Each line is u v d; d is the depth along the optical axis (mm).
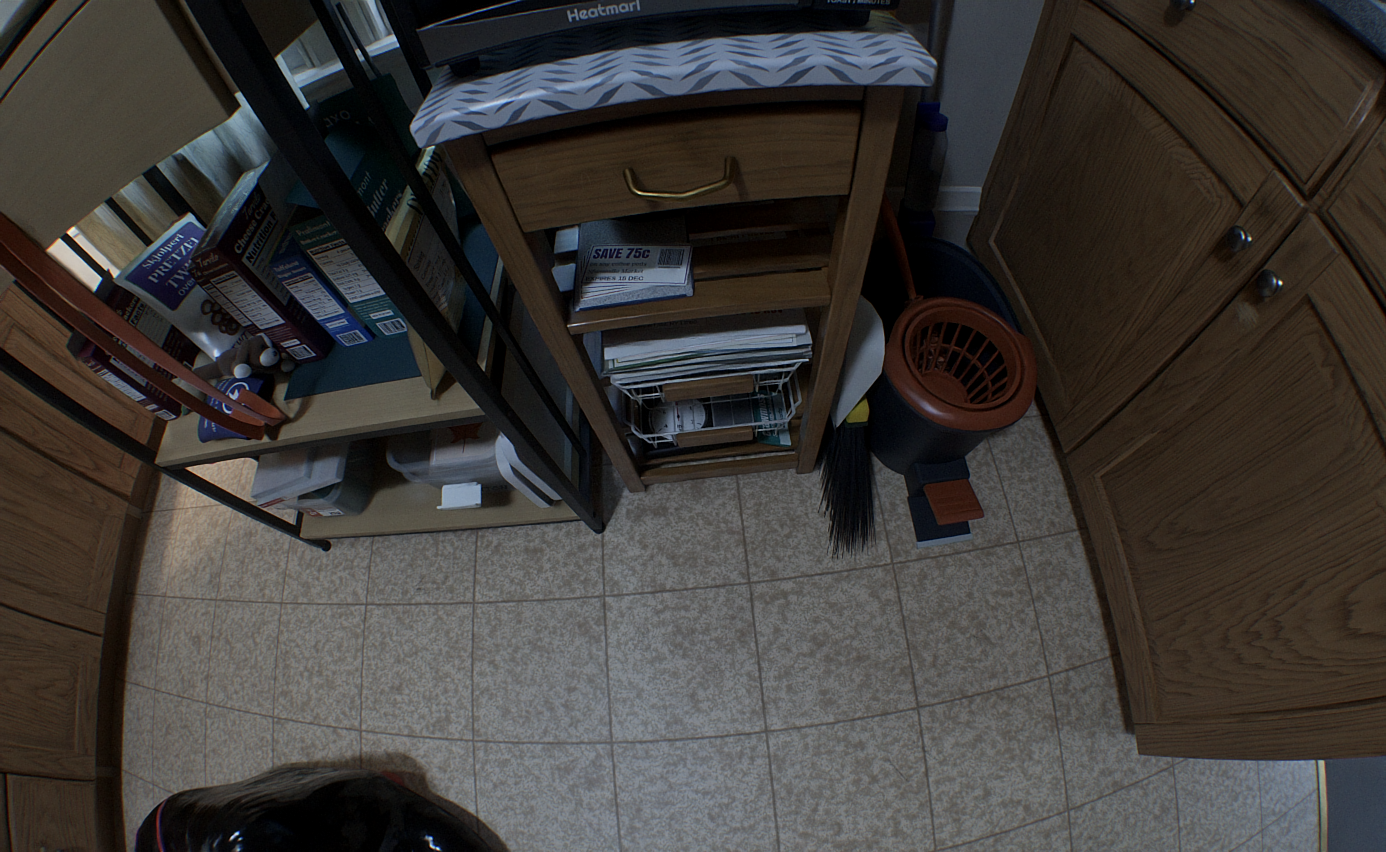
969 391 939
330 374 556
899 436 820
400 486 886
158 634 858
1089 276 675
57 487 678
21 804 340
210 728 763
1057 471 910
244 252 416
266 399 549
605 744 765
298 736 767
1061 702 726
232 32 153
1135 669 614
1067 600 802
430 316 390
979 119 790
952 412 683
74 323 252
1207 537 485
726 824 698
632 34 306
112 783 665
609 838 695
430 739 772
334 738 769
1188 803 594
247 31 161
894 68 276
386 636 857
